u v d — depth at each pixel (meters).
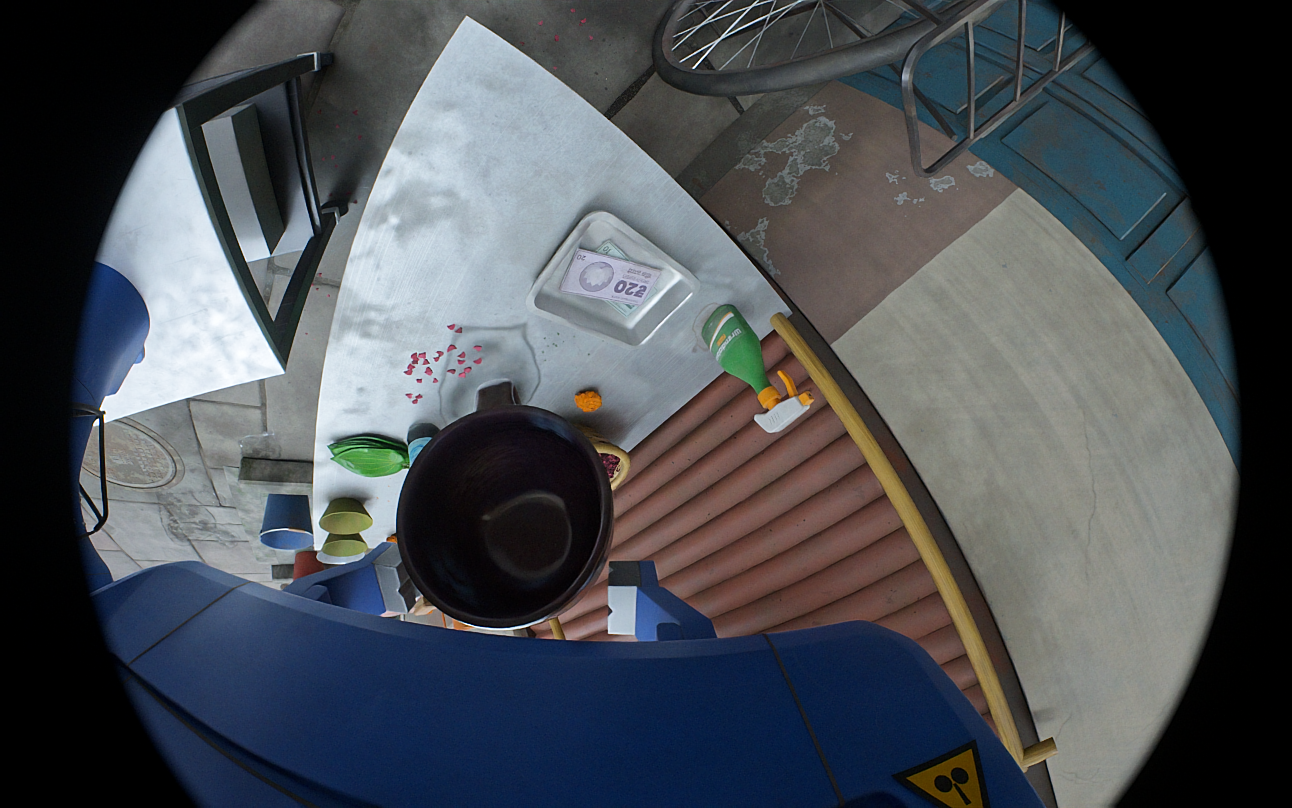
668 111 0.761
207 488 0.943
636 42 0.571
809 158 0.692
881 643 0.058
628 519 1.029
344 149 0.500
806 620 0.688
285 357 0.373
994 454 0.455
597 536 0.092
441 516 0.111
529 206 0.310
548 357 0.514
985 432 0.468
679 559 0.914
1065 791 0.229
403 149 0.207
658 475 0.980
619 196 0.341
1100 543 0.314
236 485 1.041
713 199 0.864
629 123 0.761
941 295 0.521
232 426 0.846
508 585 0.118
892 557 0.596
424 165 0.228
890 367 0.583
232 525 1.203
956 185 0.485
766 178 0.766
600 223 0.361
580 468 0.124
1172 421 0.235
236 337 0.285
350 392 0.385
